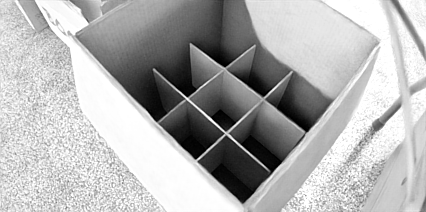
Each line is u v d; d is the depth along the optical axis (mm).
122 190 596
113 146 426
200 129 576
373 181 619
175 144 276
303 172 355
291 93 627
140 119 296
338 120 362
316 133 290
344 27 403
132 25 438
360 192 599
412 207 221
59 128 674
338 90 503
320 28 442
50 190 583
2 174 593
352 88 329
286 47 540
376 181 616
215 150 500
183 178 289
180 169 283
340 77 478
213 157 527
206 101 599
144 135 308
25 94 728
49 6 646
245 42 632
